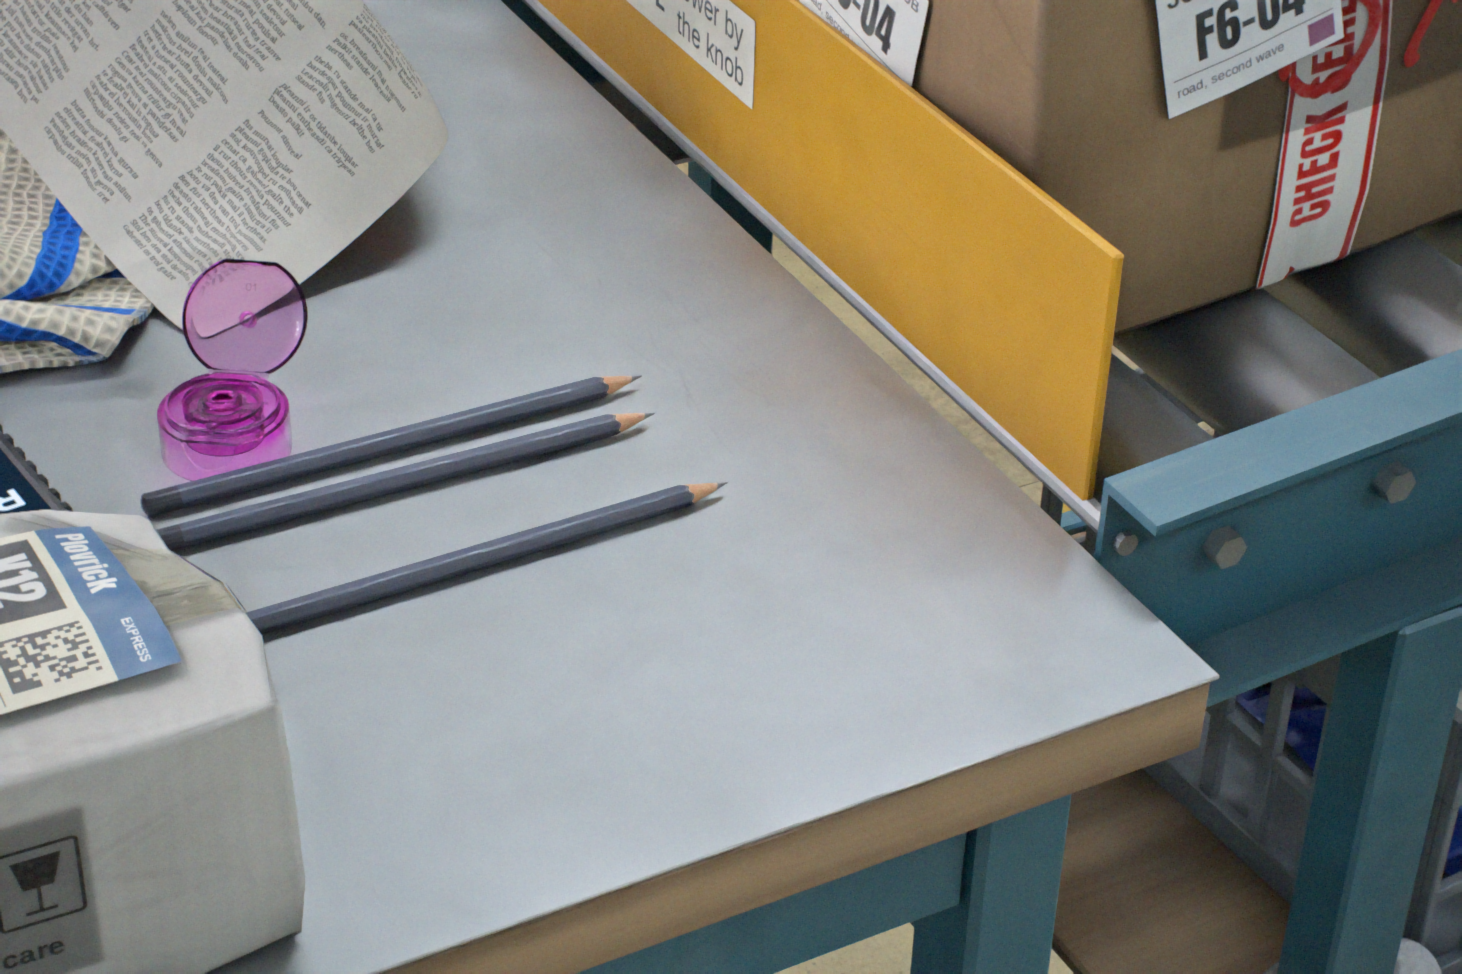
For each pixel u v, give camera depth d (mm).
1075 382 856
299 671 800
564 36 1146
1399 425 862
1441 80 934
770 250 1347
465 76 1120
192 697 663
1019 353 882
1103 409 851
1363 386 880
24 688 656
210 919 686
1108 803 1366
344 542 852
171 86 968
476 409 902
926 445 905
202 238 969
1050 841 847
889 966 1817
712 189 1311
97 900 666
